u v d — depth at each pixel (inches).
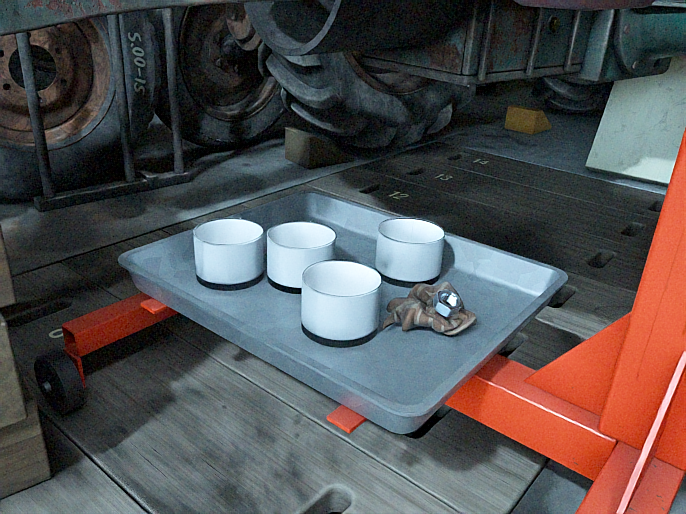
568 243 58.72
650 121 76.52
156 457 31.11
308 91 71.24
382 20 38.19
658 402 21.80
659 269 20.37
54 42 57.97
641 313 21.22
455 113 110.57
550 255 55.99
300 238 34.45
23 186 59.89
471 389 27.11
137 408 34.42
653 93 76.78
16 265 49.32
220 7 75.00
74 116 63.10
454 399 27.94
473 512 28.85
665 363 21.21
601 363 23.83
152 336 41.03
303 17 44.08
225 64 77.98
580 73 53.55
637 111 77.46
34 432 27.95
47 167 58.73
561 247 57.77
